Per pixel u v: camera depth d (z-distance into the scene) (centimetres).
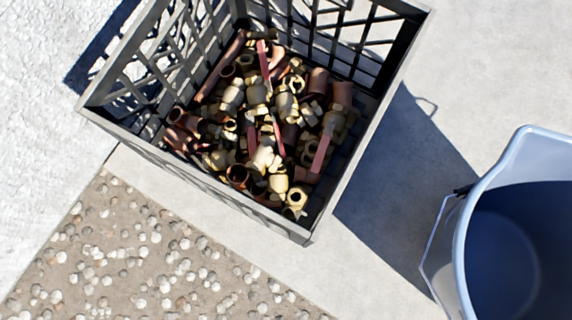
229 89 65.5
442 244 53.5
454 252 44.2
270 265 70.8
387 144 75.3
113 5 56.1
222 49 77.5
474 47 79.5
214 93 76.2
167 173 74.5
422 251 71.0
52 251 72.8
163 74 61.7
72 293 71.2
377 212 72.6
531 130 47.1
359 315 68.8
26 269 71.8
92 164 72.6
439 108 76.8
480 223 71.3
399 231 71.8
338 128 65.6
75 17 51.3
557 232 64.8
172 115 68.0
